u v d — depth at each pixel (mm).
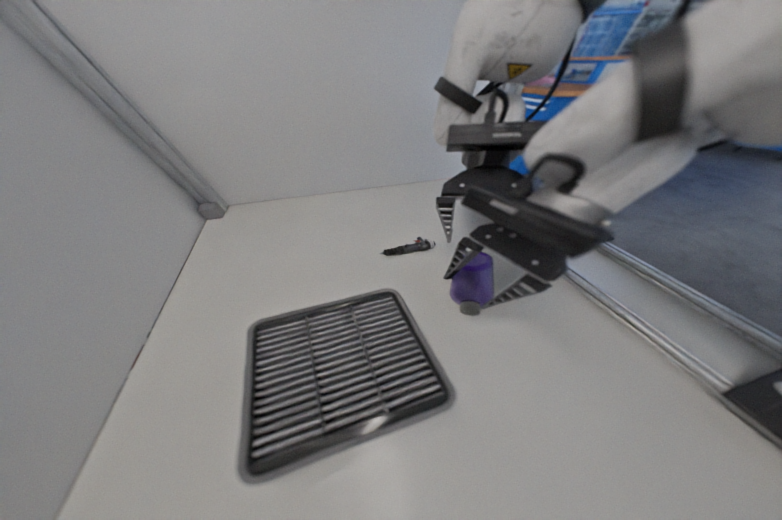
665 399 239
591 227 157
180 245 418
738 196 2021
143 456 209
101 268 275
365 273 387
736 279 1270
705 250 1464
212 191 525
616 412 231
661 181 177
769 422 204
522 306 331
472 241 291
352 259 415
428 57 424
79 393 219
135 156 385
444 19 385
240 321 318
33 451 182
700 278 1280
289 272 392
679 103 115
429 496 188
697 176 2370
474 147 243
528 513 180
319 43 370
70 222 260
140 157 395
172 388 253
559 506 183
